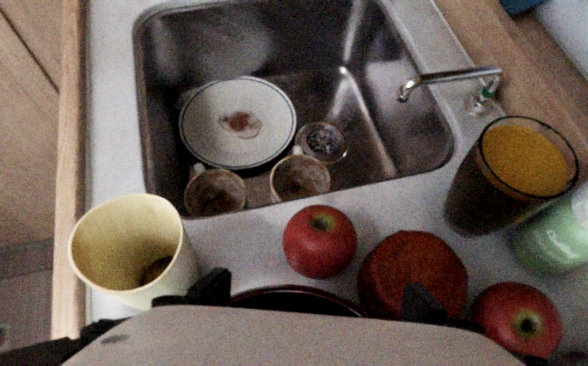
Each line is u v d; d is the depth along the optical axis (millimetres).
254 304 299
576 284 392
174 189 535
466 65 532
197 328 86
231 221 407
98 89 483
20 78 737
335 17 658
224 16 605
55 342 111
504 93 489
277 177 561
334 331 89
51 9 647
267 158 631
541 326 310
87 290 364
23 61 708
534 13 538
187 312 100
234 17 610
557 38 512
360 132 683
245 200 508
